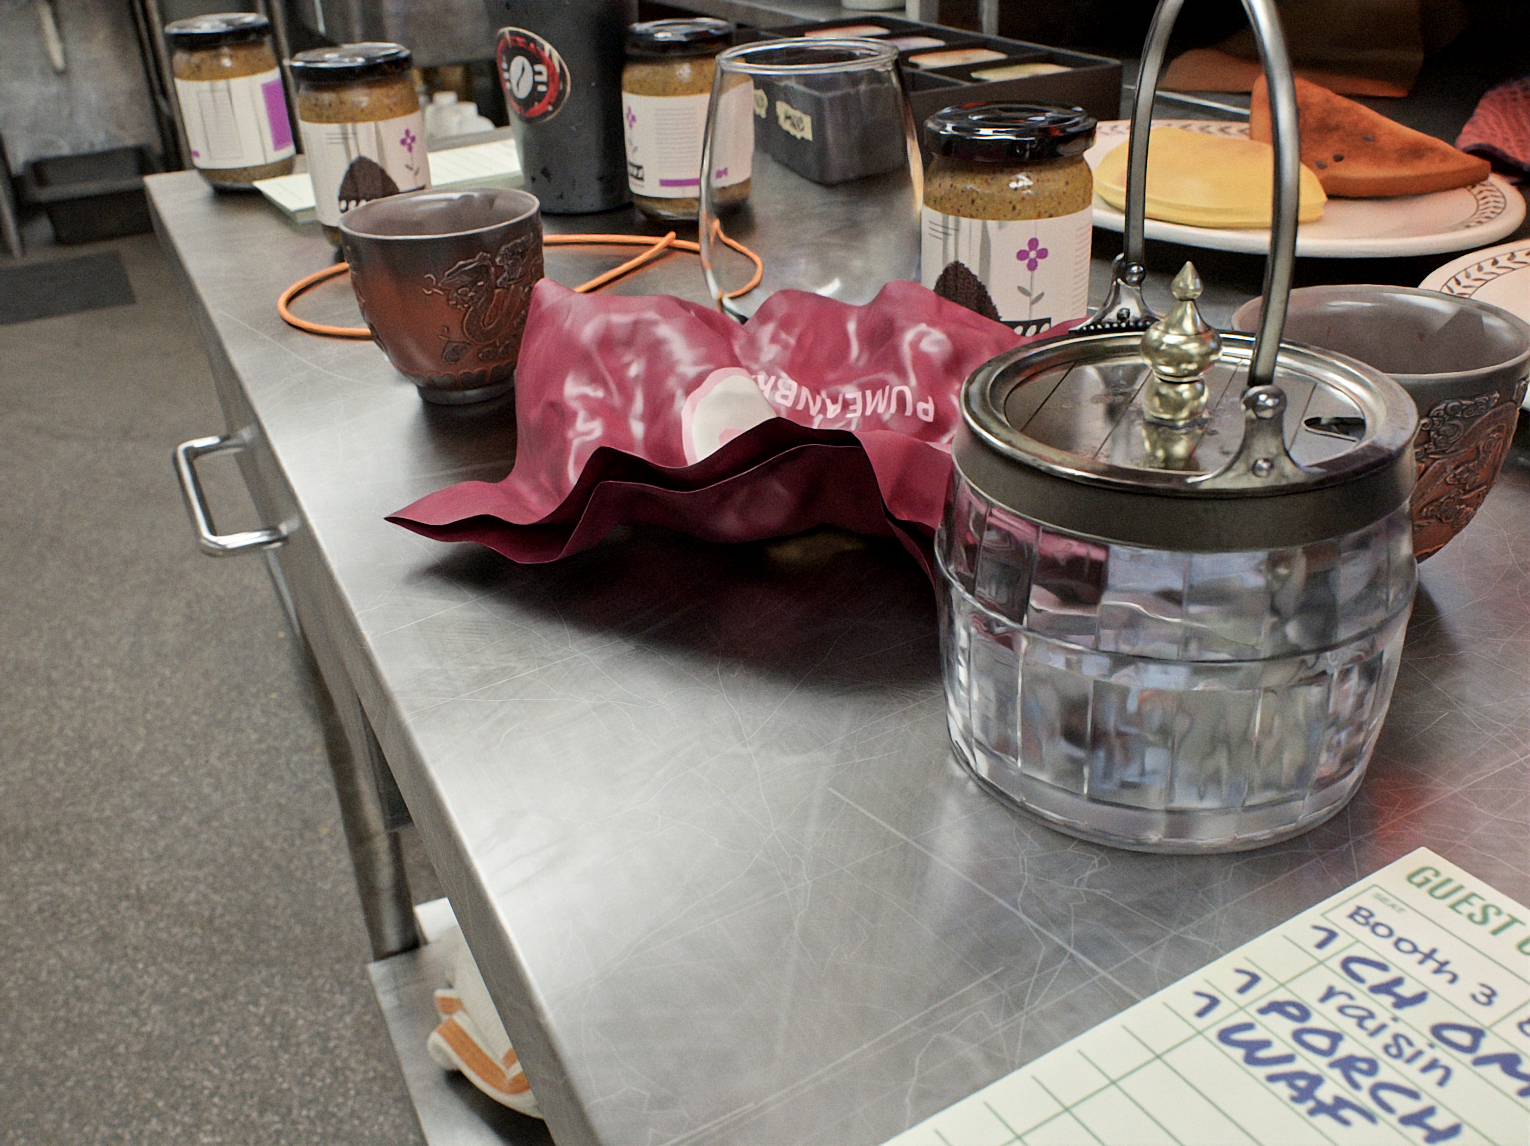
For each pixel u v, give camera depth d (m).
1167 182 0.689
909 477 0.401
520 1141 1.049
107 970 1.578
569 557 0.444
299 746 1.942
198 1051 1.467
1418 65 1.072
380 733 0.416
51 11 4.354
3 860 1.757
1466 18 1.089
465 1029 1.084
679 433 0.456
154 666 2.146
